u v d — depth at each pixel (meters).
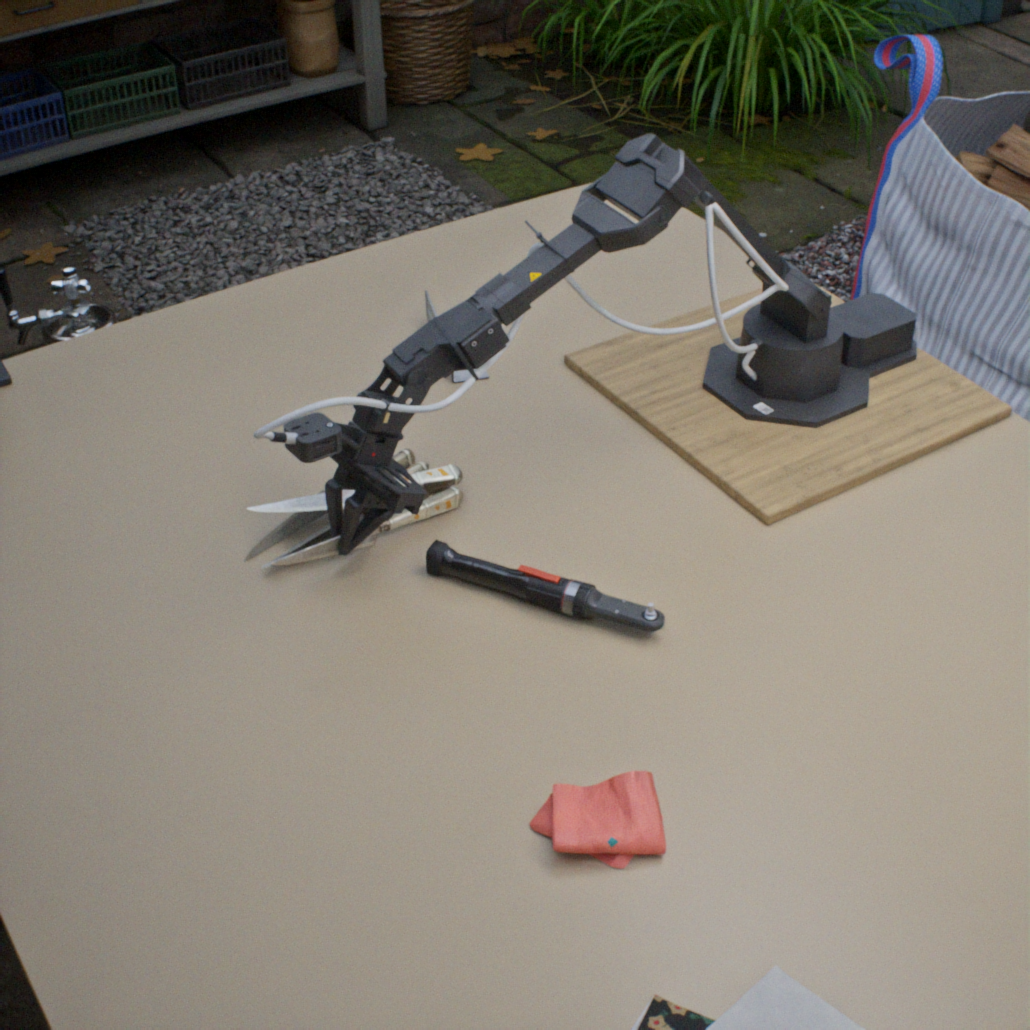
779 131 4.694
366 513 1.496
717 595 1.470
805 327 1.671
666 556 1.521
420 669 1.390
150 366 1.844
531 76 5.115
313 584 1.493
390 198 4.329
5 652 1.413
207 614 1.457
